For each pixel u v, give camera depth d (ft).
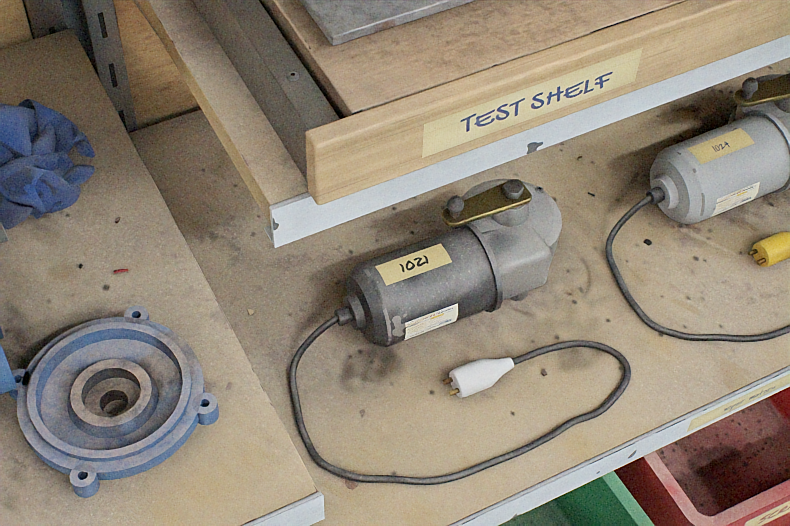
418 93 1.815
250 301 2.936
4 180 2.499
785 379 2.876
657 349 2.880
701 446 3.802
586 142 3.301
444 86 1.825
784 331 2.905
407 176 1.953
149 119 3.362
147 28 3.132
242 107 1.996
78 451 2.126
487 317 2.925
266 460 2.221
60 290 2.450
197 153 3.237
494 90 1.840
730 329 2.922
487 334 2.894
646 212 3.149
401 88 1.820
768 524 3.494
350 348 2.858
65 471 2.134
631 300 2.946
